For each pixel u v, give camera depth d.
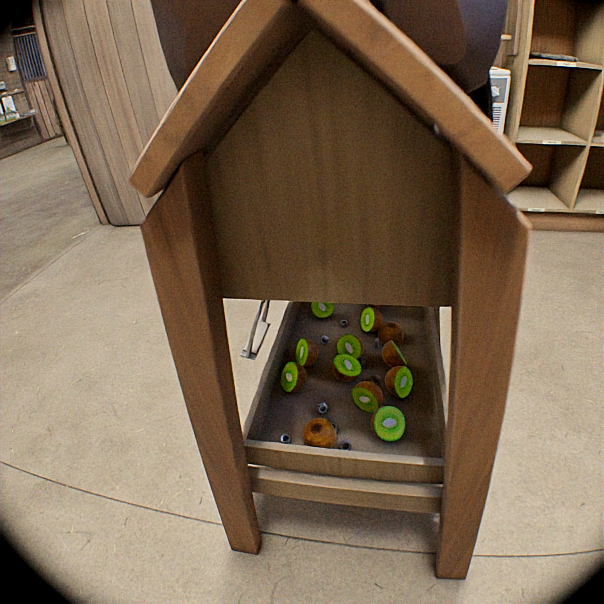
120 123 1.820
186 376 0.349
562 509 0.695
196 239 0.256
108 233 2.151
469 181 0.198
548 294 1.325
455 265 0.247
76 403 1.051
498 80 1.434
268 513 0.761
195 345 0.319
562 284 1.369
